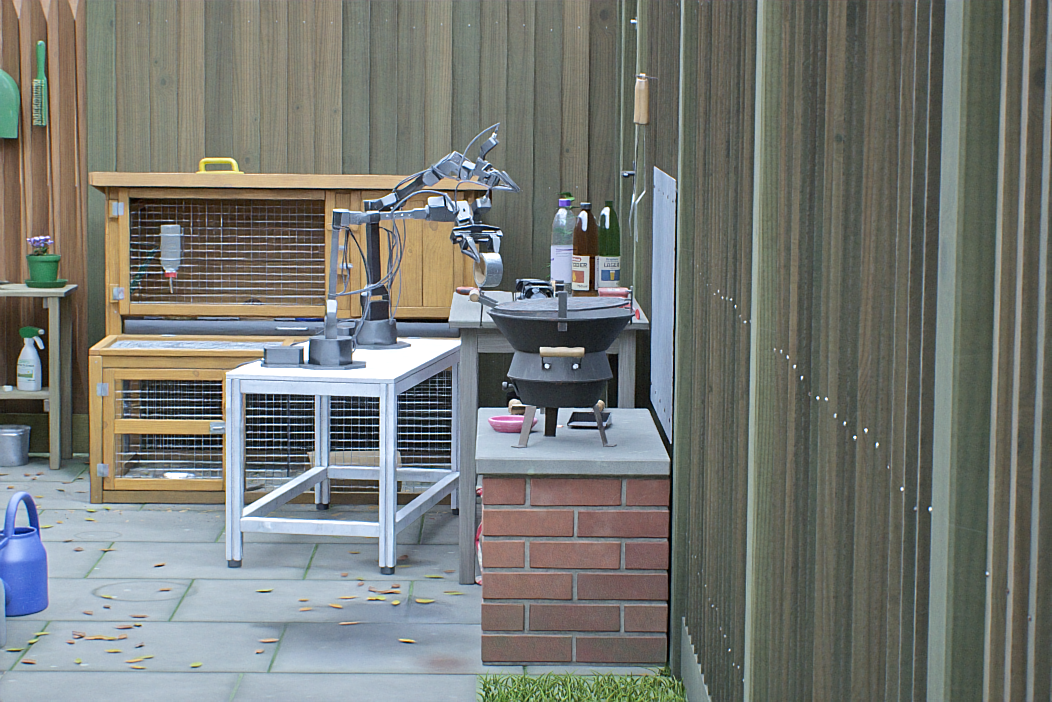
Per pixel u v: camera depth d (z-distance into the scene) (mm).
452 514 8514
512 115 9576
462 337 7300
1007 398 2334
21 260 9611
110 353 8589
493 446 6485
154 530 8172
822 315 3607
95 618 6878
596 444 6543
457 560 7730
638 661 6378
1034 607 2176
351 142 9579
